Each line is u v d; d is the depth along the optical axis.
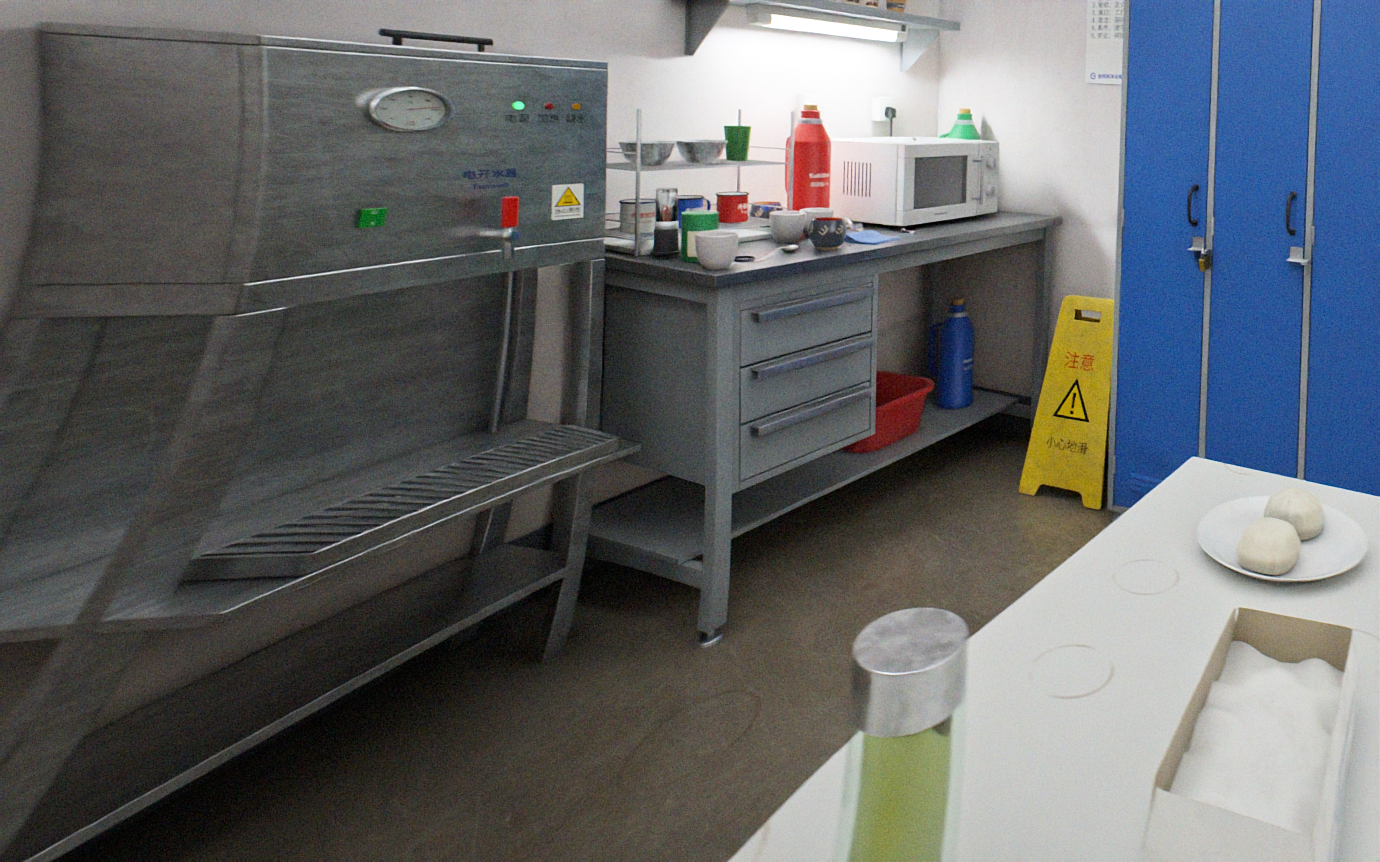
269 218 1.576
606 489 2.266
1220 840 0.525
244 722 1.736
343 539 1.582
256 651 1.906
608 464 2.264
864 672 0.494
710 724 1.720
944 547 2.387
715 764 1.636
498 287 2.012
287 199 1.585
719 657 1.893
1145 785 0.636
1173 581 0.922
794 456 2.122
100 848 1.869
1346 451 2.234
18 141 1.678
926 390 2.782
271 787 1.859
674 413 2.043
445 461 1.876
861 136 3.022
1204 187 2.395
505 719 1.833
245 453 1.813
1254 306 2.336
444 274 1.717
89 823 1.648
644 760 1.671
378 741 1.875
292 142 1.583
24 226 1.686
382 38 1.869
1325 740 0.635
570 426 1.928
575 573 1.961
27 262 1.682
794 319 2.112
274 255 1.584
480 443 1.944
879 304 3.132
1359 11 2.212
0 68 1.670
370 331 1.873
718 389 1.913
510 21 2.023
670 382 2.048
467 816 1.670
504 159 1.776
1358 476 2.221
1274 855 0.516
